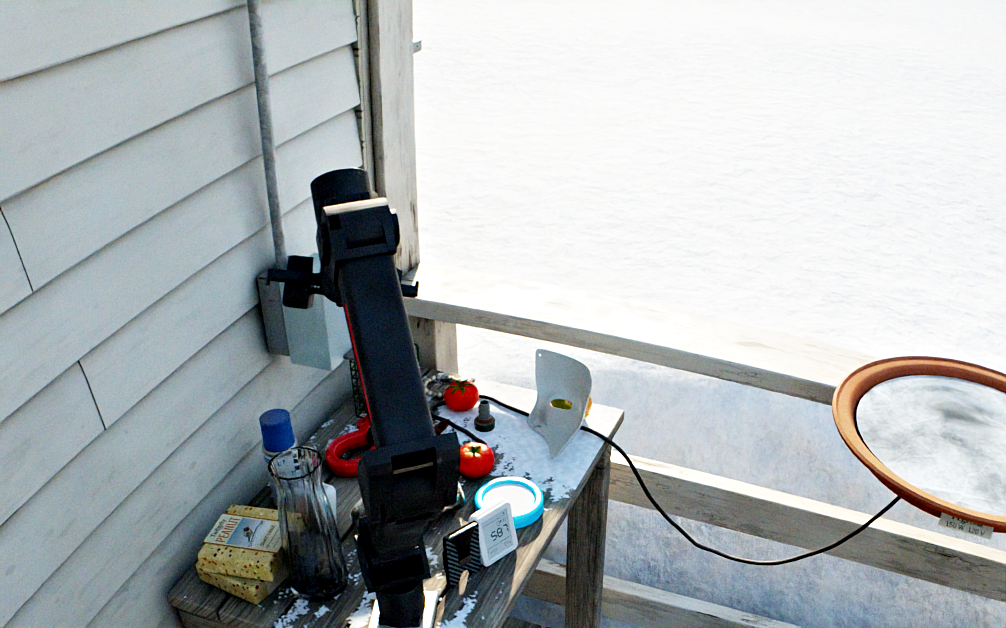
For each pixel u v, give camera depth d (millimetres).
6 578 911
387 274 817
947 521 1164
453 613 1228
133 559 1134
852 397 1297
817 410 1998
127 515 1107
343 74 1237
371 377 806
